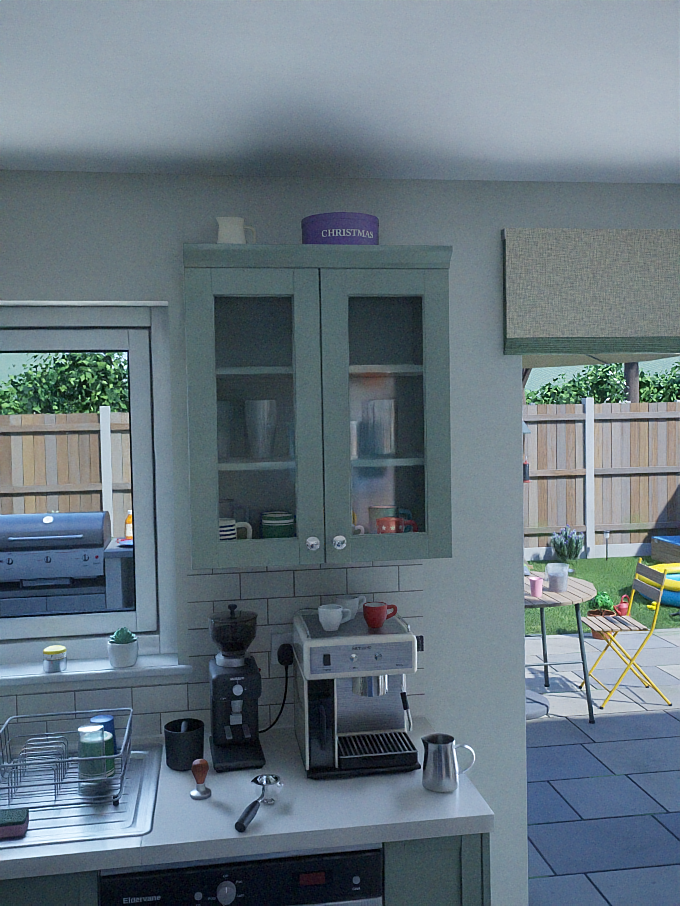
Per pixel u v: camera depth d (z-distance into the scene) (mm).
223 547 2085
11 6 1376
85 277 2322
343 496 2123
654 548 9968
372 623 2182
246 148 2130
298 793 2019
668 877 3322
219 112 1872
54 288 2311
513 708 2551
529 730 4820
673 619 7231
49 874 1766
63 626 2487
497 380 2504
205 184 2359
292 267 2082
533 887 3263
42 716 2228
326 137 2056
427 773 2024
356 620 2267
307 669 2078
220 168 2301
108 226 2326
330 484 2117
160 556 2500
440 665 2513
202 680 2403
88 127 1956
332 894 1875
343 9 1403
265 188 2383
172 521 2501
